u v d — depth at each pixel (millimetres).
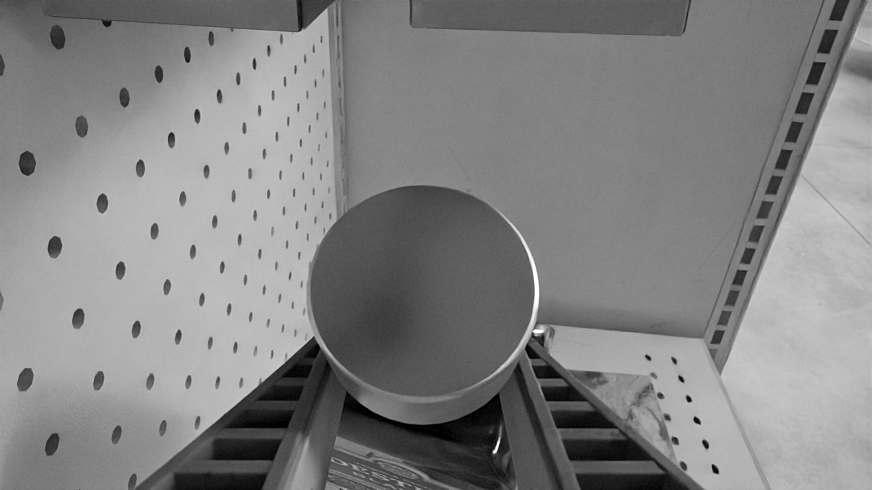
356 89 539
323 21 468
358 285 106
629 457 97
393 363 100
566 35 505
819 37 491
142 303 224
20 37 153
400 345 102
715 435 530
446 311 104
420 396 98
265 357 382
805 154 539
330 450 121
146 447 235
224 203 296
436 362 101
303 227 453
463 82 530
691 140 544
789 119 527
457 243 110
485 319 104
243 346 339
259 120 338
